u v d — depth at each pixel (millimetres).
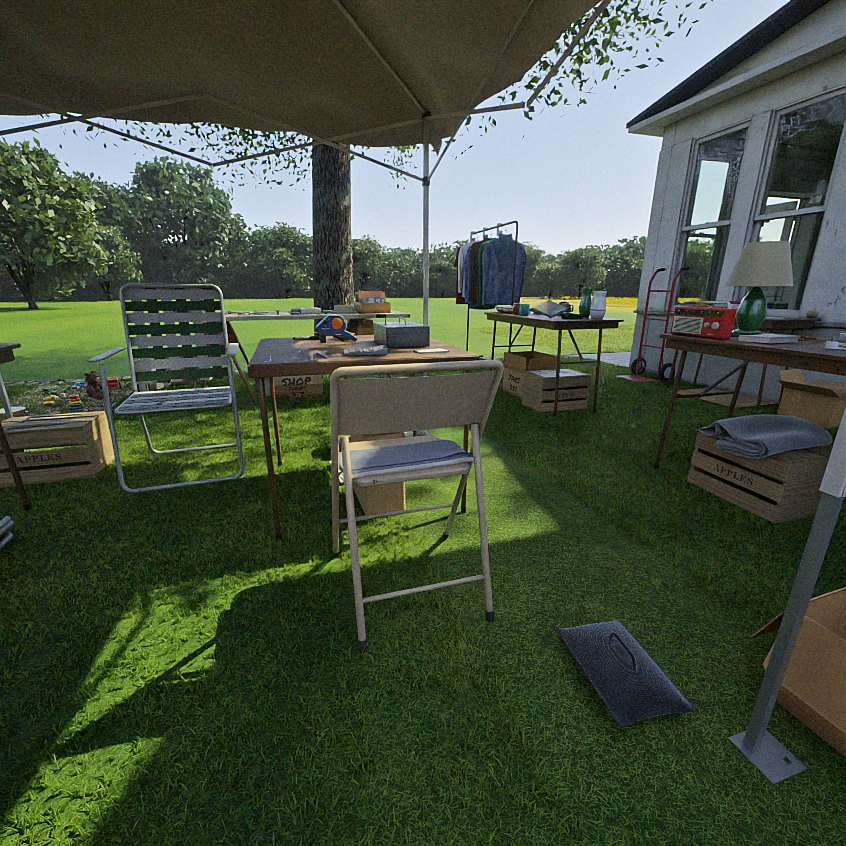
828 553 1623
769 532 1763
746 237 3920
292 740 950
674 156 4530
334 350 1809
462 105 2210
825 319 3383
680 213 4537
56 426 2184
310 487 2169
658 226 4822
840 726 885
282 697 1042
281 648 1204
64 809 829
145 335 2384
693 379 4572
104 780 869
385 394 1085
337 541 1545
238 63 1955
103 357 2002
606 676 1043
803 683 952
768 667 880
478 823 802
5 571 1524
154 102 2171
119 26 1733
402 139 2633
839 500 746
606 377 4838
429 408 1155
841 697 893
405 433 2796
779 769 898
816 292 3424
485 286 4514
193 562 1563
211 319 2489
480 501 1290
